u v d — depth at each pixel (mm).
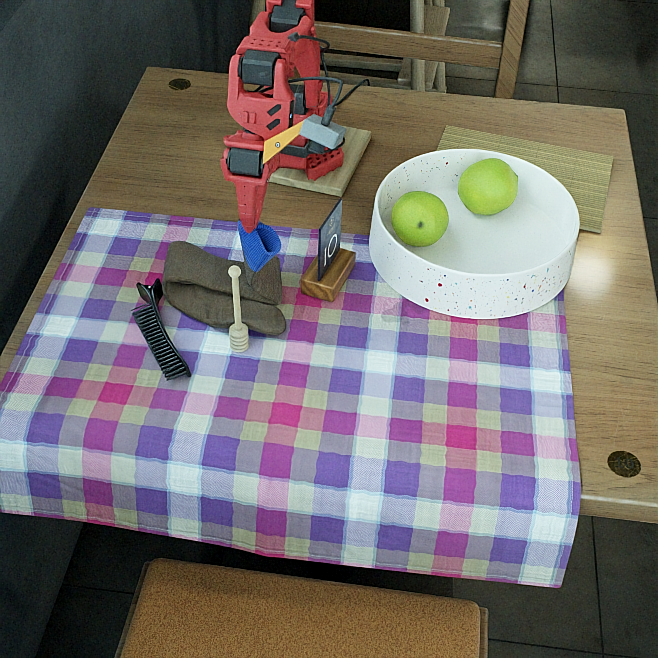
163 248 1159
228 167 964
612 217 1228
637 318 1098
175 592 1150
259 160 951
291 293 1109
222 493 951
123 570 1698
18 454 959
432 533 947
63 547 1664
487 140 1336
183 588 1154
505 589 1693
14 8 1249
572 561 1736
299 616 1133
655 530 1788
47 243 1438
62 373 1012
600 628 1645
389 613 1139
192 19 2169
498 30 3131
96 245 1159
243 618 1129
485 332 1073
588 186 1267
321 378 1017
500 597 1681
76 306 1084
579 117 1392
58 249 1154
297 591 1156
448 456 945
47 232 1433
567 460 947
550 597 1684
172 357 1005
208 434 954
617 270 1156
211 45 2388
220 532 979
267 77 942
